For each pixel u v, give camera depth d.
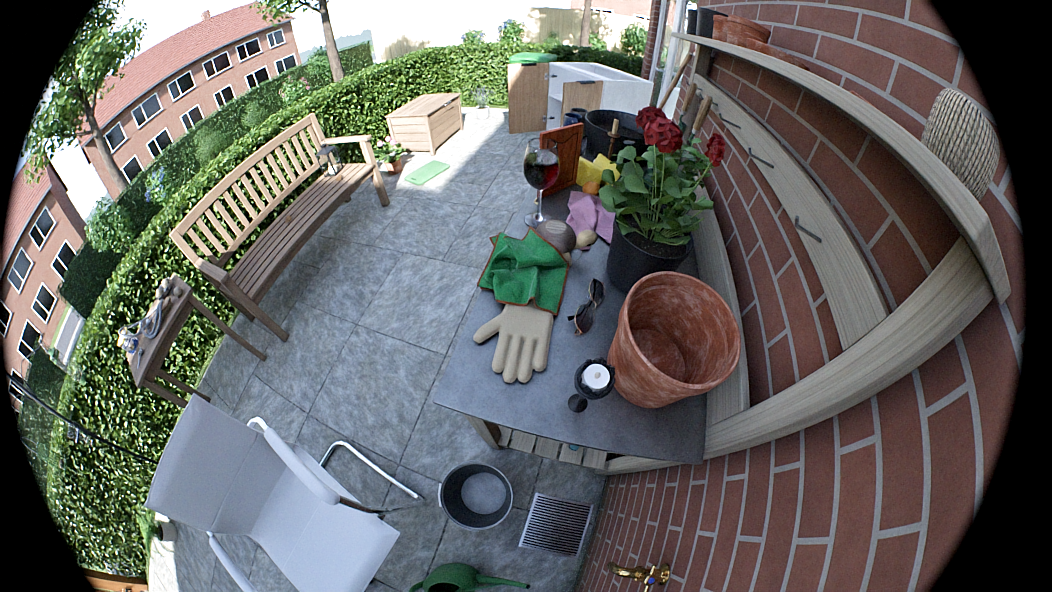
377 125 2.636
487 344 0.540
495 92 3.567
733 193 0.594
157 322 0.704
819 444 0.198
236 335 1.162
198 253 1.216
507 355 0.516
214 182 1.192
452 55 3.178
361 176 1.805
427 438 1.199
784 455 0.256
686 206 0.384
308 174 1.780
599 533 0.861
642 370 0.356
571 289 0.613
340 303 1.650
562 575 0.821
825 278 0.219
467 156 2.687
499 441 0.995
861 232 0.186
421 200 2.249
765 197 0.443
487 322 0.557
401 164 2.666
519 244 0.640
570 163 0.777
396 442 1.180
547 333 0.536
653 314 0.506
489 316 0.577
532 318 0.555
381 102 2.650
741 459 0.352
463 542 0.920
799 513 0.173
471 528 0.797
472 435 1.213
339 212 2.230
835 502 0.127
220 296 1.504
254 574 0.605
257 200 1.418
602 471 0.983
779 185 0.327
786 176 0.305
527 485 1.077
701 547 0.326
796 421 0.216
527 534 0.943
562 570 0.835
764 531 0.214
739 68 0.491
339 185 1.732
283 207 1.880
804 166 0.306
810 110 0.258
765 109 0.408
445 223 2.059
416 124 2.478
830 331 0.237
